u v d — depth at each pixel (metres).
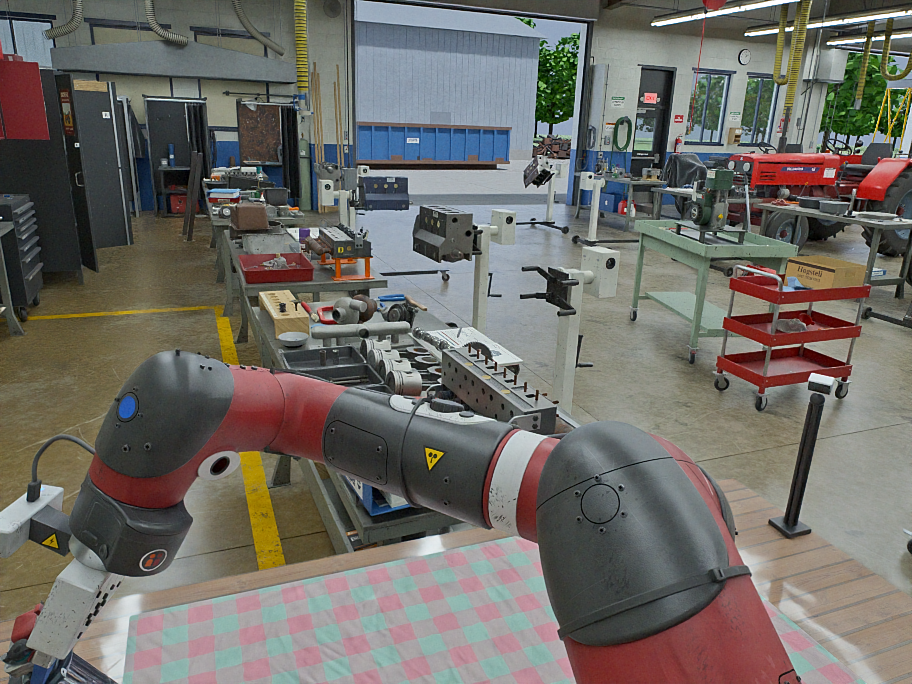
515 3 12.668
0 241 4.878
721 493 0.463
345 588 1.186
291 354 2.312
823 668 1.049
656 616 0.315
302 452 0.670
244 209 4.383
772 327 4.020
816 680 1.025
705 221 5.258
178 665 1.008
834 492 3.278
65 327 5.298
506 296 6.771
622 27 13.947
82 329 5.266
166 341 5.065
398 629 1.096
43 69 5.944
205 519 2.867
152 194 11.626
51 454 3.354
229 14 11.240
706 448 3.683
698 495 0.352
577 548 0.348
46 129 5.490
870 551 2.821
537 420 1.541
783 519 1.431
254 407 0.618
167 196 11.723
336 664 1.021
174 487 0.576
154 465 0.551
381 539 1.440
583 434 0.386
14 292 5.238
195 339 5.134
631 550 0.332
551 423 1.575
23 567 2.525
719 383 4.483
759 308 6.681
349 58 11.916
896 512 3.123
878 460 3.621
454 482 0.556
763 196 9.503
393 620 1.115
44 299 6.045
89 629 1.072
